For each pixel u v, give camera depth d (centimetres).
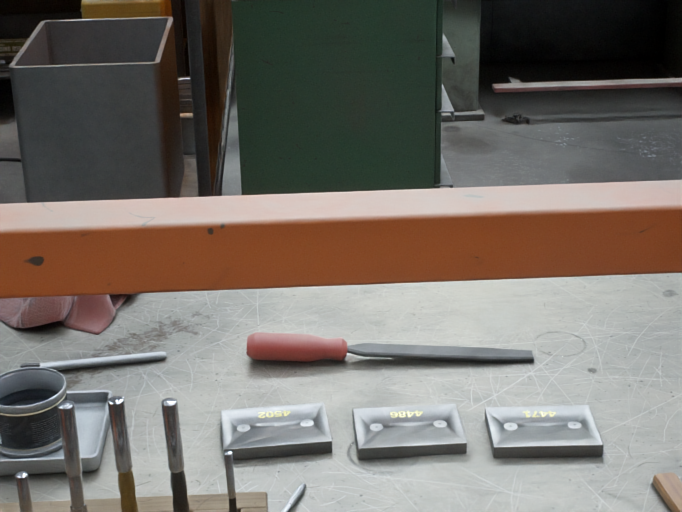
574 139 469.3
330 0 290.9
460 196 67.0
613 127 481.4
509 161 448.5
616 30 564.9
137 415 121.5
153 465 113.5
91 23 339.4
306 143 304.9
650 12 562.3
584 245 65.8
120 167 307.3
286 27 293.0
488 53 566.4
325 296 144.9
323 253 65.3
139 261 64.9
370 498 108.1
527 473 111.2
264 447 113.9
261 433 115.9
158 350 133.6
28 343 135.6
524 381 126.1
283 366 129.9
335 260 65.5
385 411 119.0
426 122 304.2
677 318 138.1
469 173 438.0
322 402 123.1
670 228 65.6
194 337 136.2
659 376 126.5
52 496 109.3
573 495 108.0
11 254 64.4
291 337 129.5
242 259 65.2
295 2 290.7
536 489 108.9
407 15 293.2
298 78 298.2
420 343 133.9
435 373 127.9
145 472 112.5
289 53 295.6
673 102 509.2
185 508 96.0
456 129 482.8
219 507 97.7
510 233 65.3
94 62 343.8
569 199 66.3
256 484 110.4
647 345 132.5
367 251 65.3
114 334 137.2
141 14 388.3
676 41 526.7
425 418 117.7
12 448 113.9
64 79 297.6
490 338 134.7
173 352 133.1
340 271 65.7
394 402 122.8
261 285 65.8
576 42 566.3
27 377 118.8
